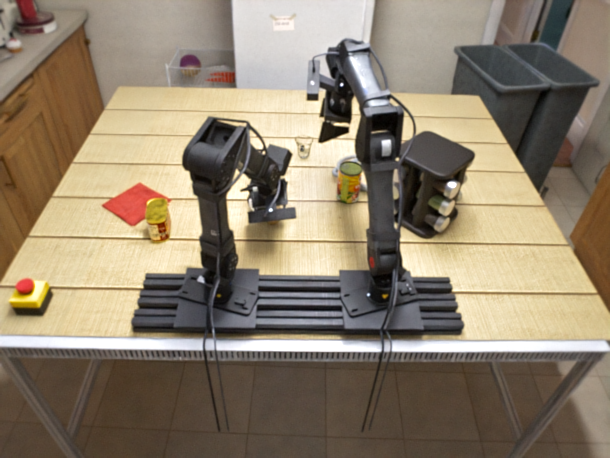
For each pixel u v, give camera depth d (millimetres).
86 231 1395
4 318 1155
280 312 1152
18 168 2153
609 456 1808
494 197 1587
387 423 1886
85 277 1263
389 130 1071
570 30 3627
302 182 1609
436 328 1147
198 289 1175
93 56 2838
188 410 1896
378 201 1066
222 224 1017
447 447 1821
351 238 1414
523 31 4518
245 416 1887
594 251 2300
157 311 1140
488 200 1574
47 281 1248
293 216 1242
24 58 2155
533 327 1194
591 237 2323
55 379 1970
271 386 1988
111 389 1948
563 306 1248
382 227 1081
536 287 1295
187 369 2032
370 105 1009
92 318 1166
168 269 1296
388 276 1147
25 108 2190
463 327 1146
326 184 1606
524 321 1207
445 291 1238
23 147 2185
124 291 1233
